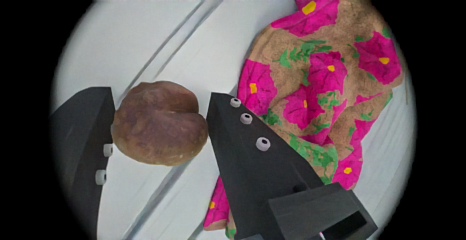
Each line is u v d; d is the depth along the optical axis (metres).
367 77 0.135
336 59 0.140
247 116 0.083
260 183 0.057
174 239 0.150
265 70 0.138
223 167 0.079
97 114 0.061
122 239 0.138
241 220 0.061
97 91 0.072
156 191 0.142
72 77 0.085
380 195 0.477
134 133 0.075
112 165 0.109
